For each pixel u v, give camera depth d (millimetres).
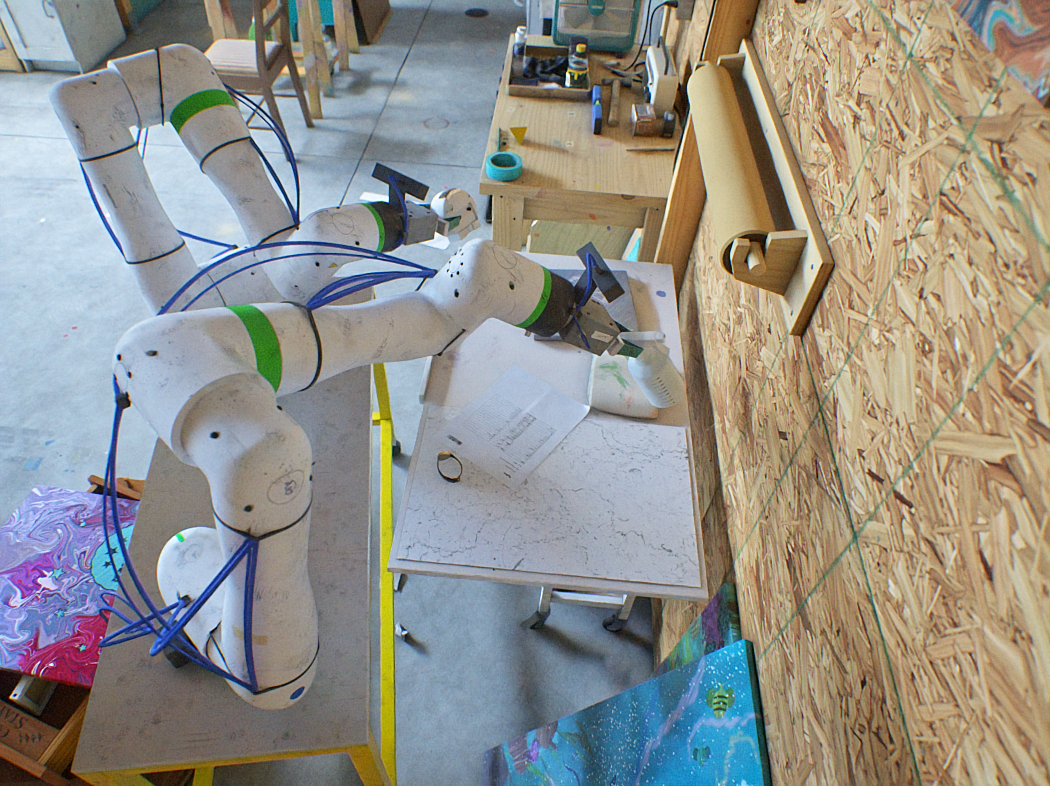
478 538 1320
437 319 1066
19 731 1259
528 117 2180
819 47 1102
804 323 1062
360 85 4264
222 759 1083
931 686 664
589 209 2036
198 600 746
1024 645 547
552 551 1307
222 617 892
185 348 752
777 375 1173
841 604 868
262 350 836
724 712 1145
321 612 1237
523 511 1363
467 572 1275
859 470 853
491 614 2044
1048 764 509
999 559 586
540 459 1447
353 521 1363
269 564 775
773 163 1228
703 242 1808
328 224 1219
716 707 1164
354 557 1311
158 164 3598
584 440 1485
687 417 1541
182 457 750
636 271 1878
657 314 1765
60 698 1360
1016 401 583
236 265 1479
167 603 1024
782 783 994
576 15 2462
